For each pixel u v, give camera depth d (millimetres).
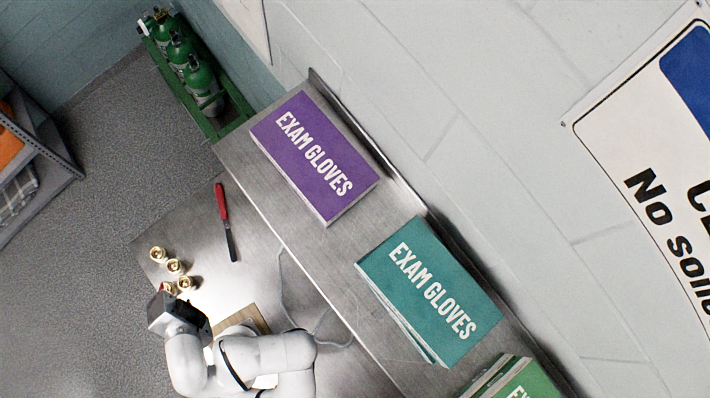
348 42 696
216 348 862
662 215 350
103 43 2190
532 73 405
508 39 402
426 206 859
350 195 826
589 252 500
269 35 1010
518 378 706
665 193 333
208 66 1698
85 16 1931
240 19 1099
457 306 728
